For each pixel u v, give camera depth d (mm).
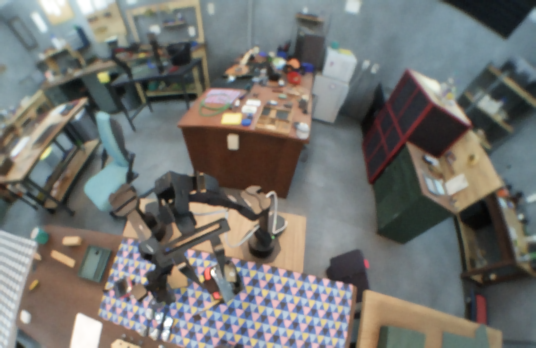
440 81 1096
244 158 1411
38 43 1065
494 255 1427
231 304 751
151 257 560
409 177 1195
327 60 1275
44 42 1081
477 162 730
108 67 1418
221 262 375
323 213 1796
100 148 2071
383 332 691
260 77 1315
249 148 1294
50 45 1146
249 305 750
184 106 2238
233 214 1013
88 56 1464
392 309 749
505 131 1036
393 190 1449
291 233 992
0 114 1225
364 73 1473
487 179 676
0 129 1295
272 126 1089
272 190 1744
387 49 1073
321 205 1816
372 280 1657
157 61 1135
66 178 1735
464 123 736
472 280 1615
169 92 2091
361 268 1206
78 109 1207
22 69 1201
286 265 955
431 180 1058
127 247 800
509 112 891
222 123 1102
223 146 1316
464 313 1582
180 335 724
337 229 1761
